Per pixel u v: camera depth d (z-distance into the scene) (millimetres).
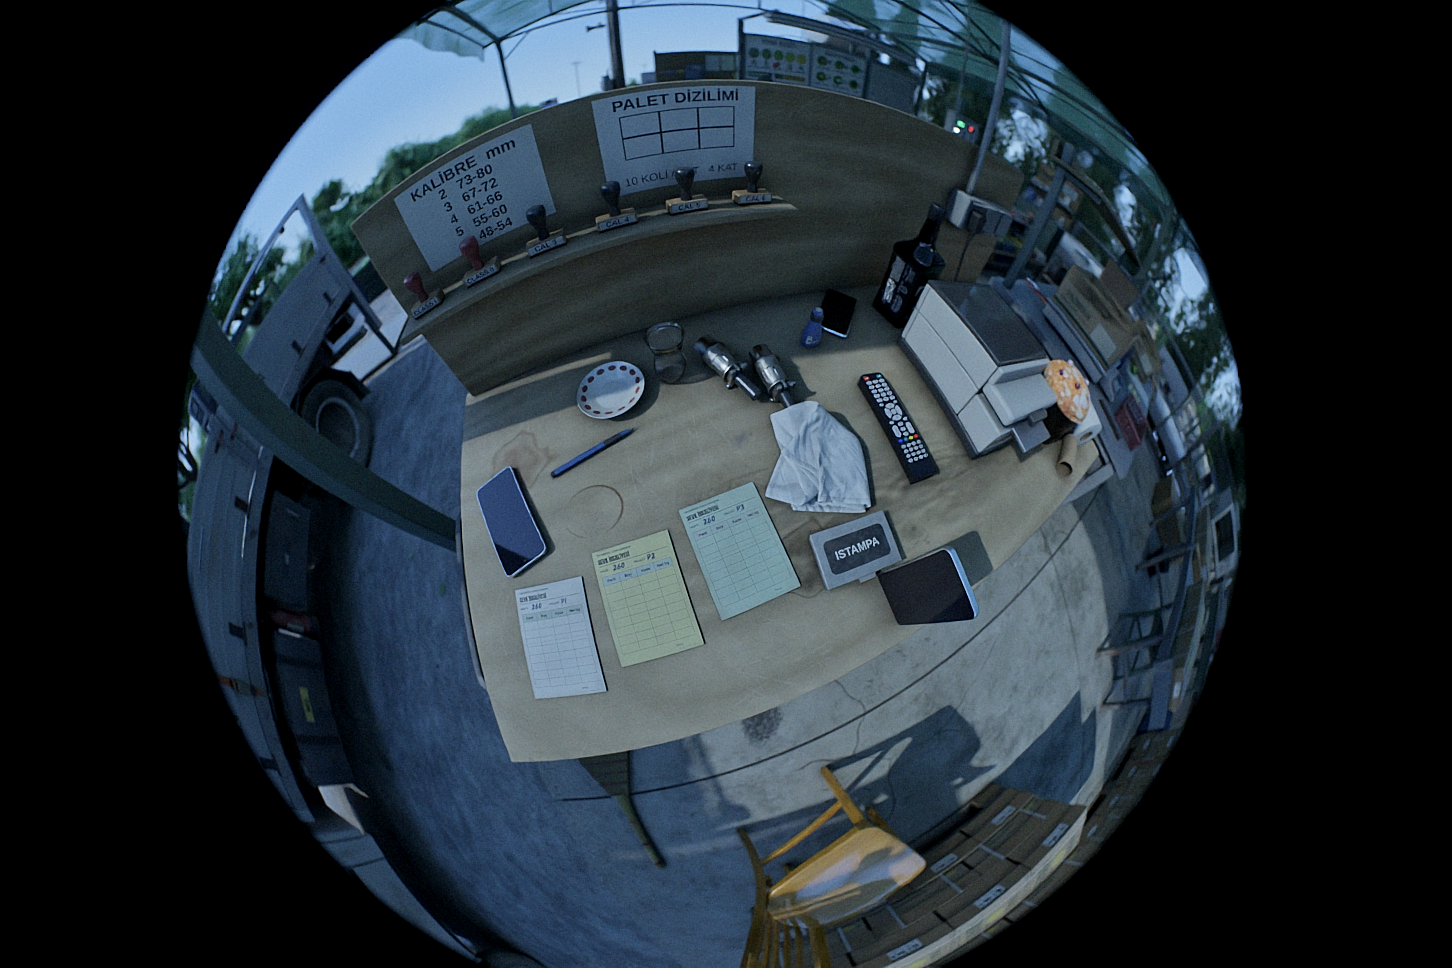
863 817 481
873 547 390
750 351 500
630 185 329
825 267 563
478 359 468
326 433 1030
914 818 674
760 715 955
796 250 511
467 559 403
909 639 1031
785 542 412
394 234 213
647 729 319
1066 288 492
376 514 575
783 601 382
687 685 343
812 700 968
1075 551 1080
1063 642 891
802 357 538
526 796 764
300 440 298
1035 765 619
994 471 443
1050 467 443
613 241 330
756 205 361
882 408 468
